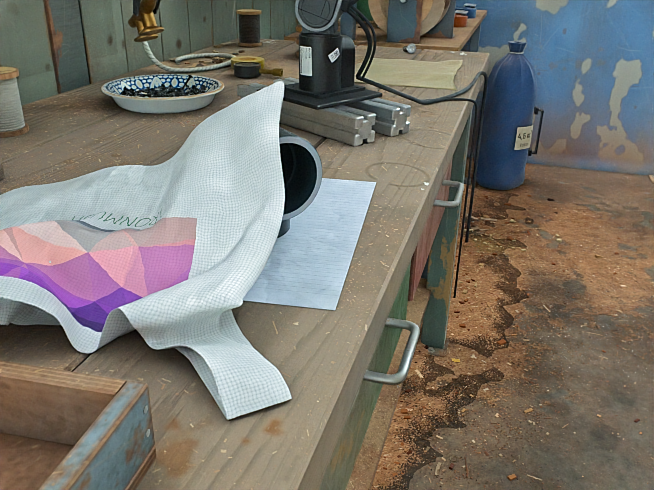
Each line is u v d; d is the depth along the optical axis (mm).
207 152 553
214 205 523
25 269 454
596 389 1805
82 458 285
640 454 1579
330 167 811
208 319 449
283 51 1633
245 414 388
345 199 710
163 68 1333
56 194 598
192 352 439
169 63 1447
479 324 2079
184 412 388
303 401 400
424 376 1842
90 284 487
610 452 1583
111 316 438
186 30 1637
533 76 3039
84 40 1268
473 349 1969
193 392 405
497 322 2112
